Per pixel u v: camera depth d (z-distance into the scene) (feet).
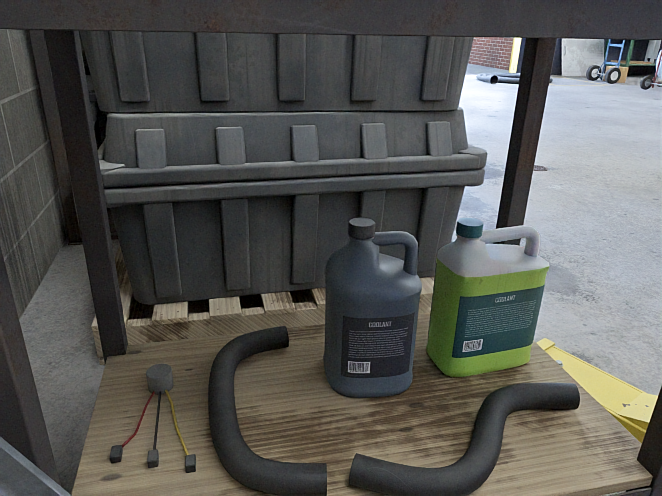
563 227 7.945
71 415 4.005
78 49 2.553
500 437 2.489
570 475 2.420
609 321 5.446
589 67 28.921
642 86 25.449
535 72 3.095
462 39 4.394
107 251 2.929
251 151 4.376
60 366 4.558
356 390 2.845
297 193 4.479
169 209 4.287
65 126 2.628
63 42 2.483
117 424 2.660
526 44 3.126
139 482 2.333
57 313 5.361
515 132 3.303
